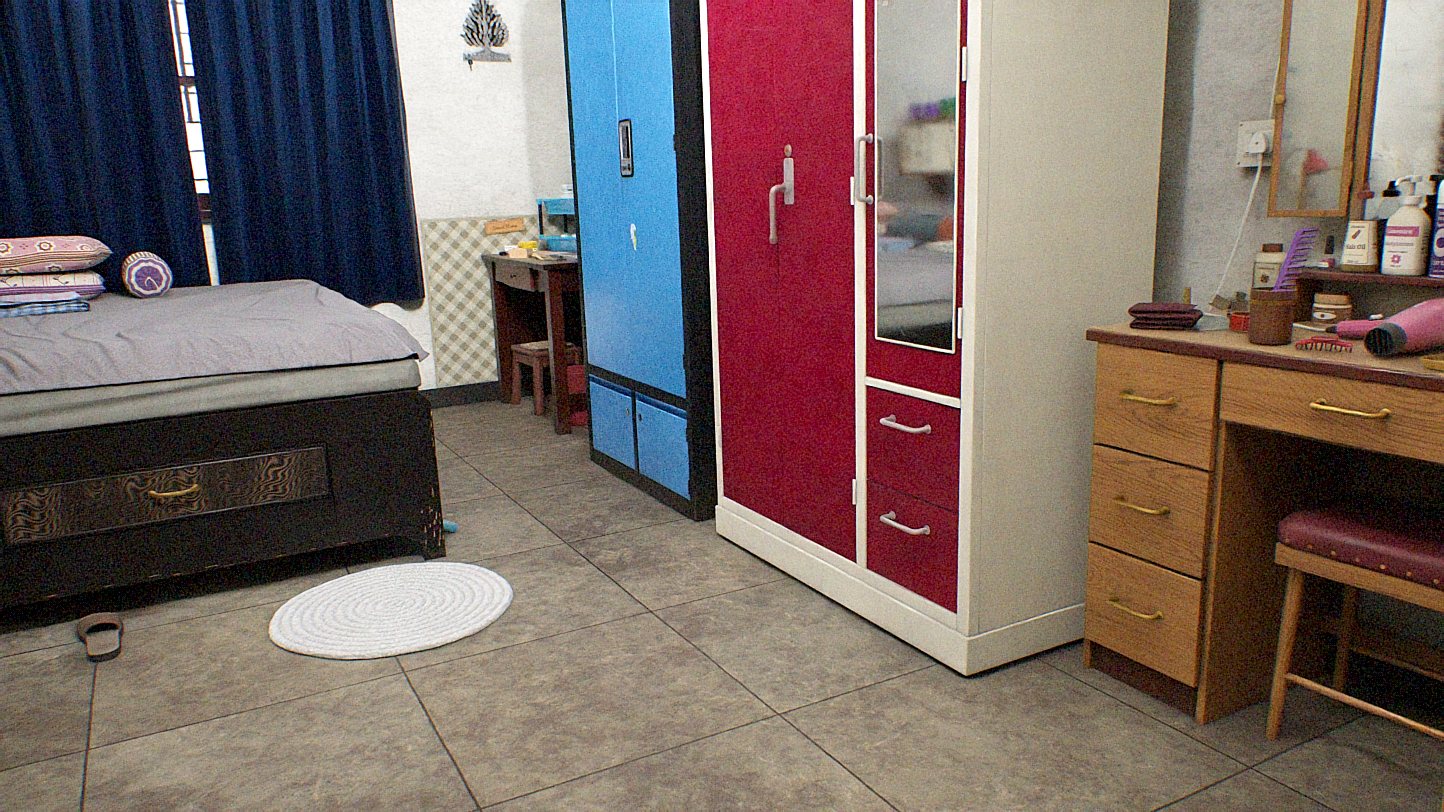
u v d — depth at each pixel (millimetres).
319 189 4652
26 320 3239
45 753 2023
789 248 2573
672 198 3100
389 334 2934
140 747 2033
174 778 1920
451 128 4940
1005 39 1932
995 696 2121
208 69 4307
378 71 4617
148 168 4299
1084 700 2093
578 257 3848
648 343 3398
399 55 4769
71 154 4181
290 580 2892
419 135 4875
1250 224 2204
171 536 2670
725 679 2232
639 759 1932
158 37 4191
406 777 1898
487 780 1879
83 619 2564
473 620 2544
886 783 1829
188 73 4463
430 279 5012
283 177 4493
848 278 2371
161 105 4219
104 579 2612
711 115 2828
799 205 2508
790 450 2701
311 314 3169
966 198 1991
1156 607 2018
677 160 3036
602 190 3563
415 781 1884
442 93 4891
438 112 4898
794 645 2384
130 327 2994
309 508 2824
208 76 4313
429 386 5108
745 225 2747
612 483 3733
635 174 3308
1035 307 2092
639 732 2027
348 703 2181
